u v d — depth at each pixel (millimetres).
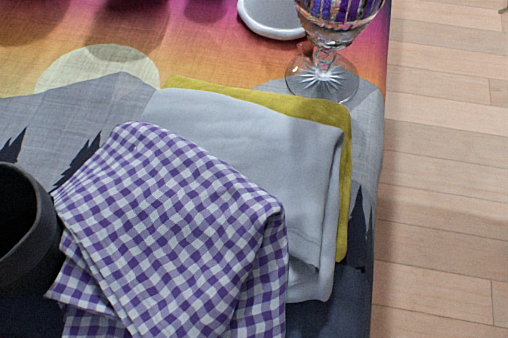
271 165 401
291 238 368
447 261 1359
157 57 519
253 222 342
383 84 518
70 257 353
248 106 427
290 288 365
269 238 354
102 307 350
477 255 1370
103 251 363
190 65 513
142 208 376
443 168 1524
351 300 381
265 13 526
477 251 1377
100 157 427
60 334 365
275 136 405
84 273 360
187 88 470
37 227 308
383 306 1289
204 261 354
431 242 1389
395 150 1557
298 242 361
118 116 476
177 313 340
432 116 1634
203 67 512
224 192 369
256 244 342
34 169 442
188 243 362
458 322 1270
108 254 363
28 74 502
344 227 393
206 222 363
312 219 362
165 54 522
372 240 426
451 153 1555
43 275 354
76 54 519
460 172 1517
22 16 550
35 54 519
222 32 541
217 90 463
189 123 427
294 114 441
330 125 432
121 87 495
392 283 1323
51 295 343
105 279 354
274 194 394
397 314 1278
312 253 352
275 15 523
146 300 348
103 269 357
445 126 1612
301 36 530
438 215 1435
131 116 476
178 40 534
